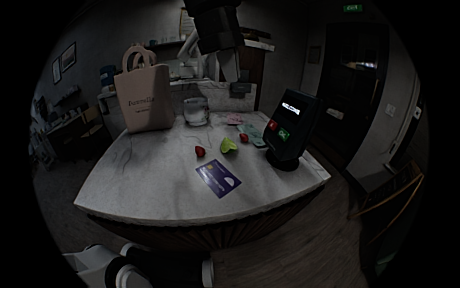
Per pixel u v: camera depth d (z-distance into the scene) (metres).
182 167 0.229
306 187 0.192
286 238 0.614
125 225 0.131
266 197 0.180
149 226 0.147
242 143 0.315
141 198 0.153
